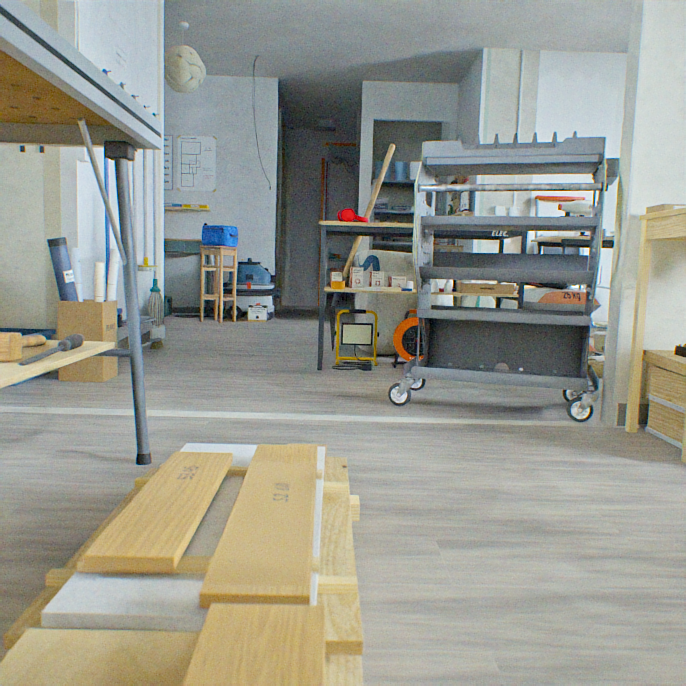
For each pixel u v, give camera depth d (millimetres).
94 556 782
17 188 3071
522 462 1864
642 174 2238
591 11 4841
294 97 7524
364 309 4109
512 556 1239
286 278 9395
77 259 3029
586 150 2324
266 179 6874
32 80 1265
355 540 1291
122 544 814
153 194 4182
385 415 2418
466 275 2517
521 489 1628
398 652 916
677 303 2288
